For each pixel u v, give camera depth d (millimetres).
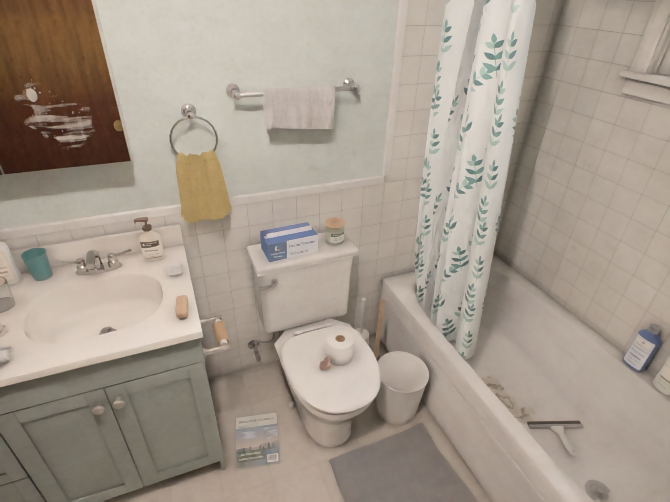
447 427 1917
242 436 1902
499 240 2451
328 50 1539
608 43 1671
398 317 2163
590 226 1893
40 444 1320
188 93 1434
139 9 1263
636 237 1711
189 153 1484
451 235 1738
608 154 1755
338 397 1576
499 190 1535
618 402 1834
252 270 1918
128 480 1553
